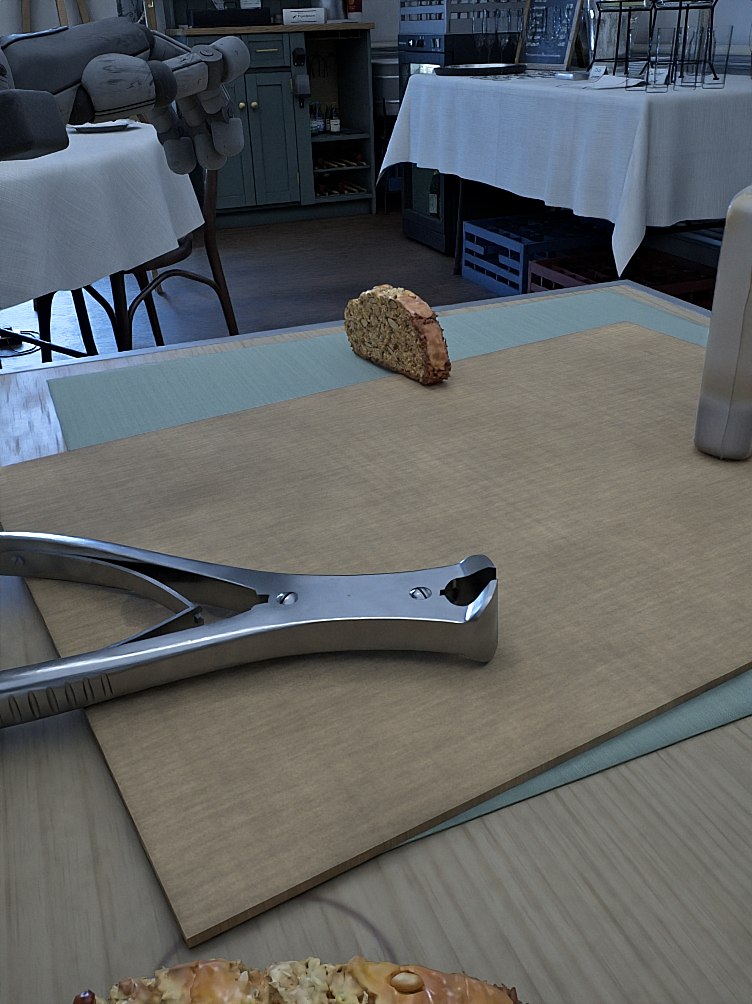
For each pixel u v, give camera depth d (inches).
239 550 14.35
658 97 91.93
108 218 61.74
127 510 15.66
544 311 25.92
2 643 12.66
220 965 6.20
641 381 20.37
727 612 12.46
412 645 11.48
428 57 151.09
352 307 22.53
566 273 126.06
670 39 129.07
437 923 8.52
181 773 10.09
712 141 95.98
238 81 177.01
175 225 74.19
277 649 11.46
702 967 8.04
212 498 15.96
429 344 20.07
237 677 11.55
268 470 16.90
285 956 8.27
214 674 11.62
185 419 19.64
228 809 9.61
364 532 14.73
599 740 10.45
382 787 9.81
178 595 12.20
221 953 8.31
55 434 19.19
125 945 8.42
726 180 97.80
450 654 11.83
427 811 9.50
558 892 8.78
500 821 9.58
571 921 8.49
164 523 15.21
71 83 14.34
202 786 9.91
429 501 15.61
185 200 75.02
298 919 8.60
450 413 19.06
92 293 90.40
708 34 115.56
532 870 9.01
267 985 6.18
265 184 187.57
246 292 144.33
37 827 9.70
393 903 8.73
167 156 18.30
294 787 9.85
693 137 95.16
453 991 6.15
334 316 130.99
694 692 11.10
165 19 186.11
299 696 11.19
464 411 19.14
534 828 9.48
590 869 9.00
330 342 24.02
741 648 11.75
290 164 187.42
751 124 96.46
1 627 13.00
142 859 9.28
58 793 10.13
